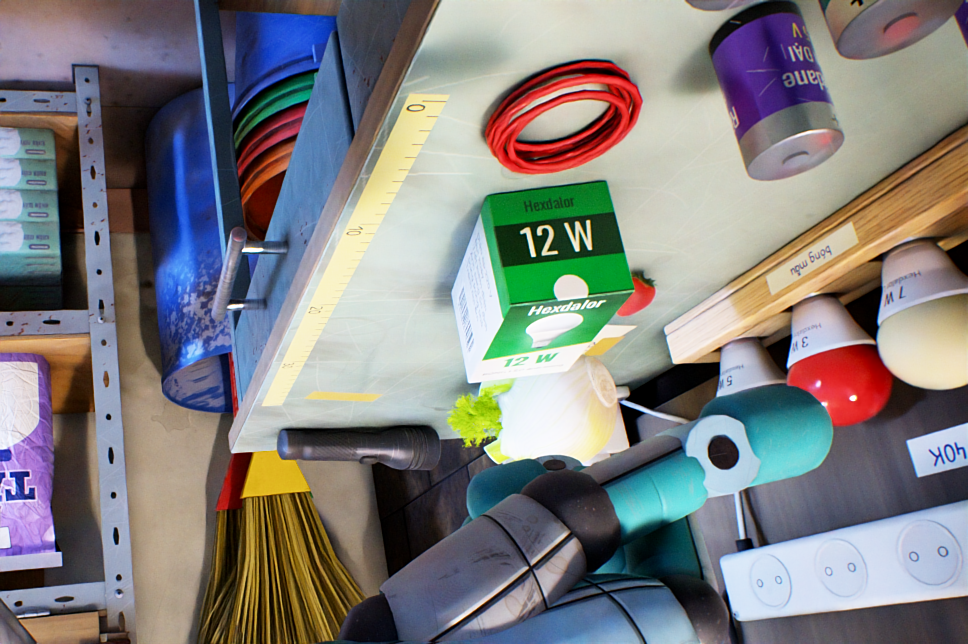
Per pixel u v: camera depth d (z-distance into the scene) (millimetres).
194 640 1542
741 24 325
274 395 709
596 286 420
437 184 421
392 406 784
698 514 737
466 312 512
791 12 321
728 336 606
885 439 555
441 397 775
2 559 1264
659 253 531
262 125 1164
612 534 200
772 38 318
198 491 1625
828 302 545
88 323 1289
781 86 313
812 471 614
